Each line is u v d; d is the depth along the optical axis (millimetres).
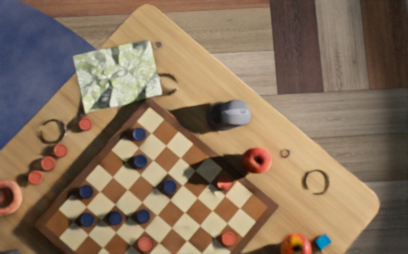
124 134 2015
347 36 2887
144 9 2097
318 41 2880
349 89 2847
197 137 2019
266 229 1988
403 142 2813
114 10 2882
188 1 2897
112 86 2051
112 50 2069
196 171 2001
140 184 1990
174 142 2014
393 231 2748
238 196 1991
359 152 2801
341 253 1982
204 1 2899
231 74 2067
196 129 2035
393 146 2809
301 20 2895
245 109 2028
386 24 2900
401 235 2746
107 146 2007
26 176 1999
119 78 2055
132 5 2888
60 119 2030
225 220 1978
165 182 1986
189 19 2883
